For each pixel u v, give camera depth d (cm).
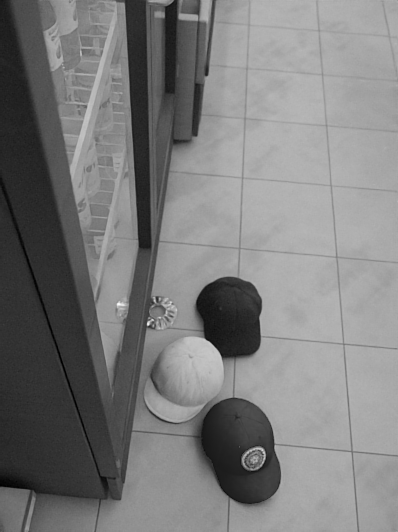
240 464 131.7
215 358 146.9
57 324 63.1
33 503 122.7
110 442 96.7
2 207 46.7
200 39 167.5
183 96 184.8
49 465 111.1
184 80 179.7
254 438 131.9
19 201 46.2
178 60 173.9
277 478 137.3
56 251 51.6
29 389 79.2
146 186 123.9
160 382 145.6
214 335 157.2
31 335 65.4
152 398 147.6
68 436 95.1
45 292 57.7
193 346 146.5
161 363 146.2
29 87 36.9
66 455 104.5
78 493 128.7
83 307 61.2
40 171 43.1
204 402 146.2
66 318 61.8
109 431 92.6
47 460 108.3
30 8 35.5
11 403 84.4
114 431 99.2
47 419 88.9
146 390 149.8
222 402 140.3
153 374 148.9
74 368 72.6
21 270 54.3
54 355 69.4
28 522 120.0
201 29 164.8
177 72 175.1
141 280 136.8
